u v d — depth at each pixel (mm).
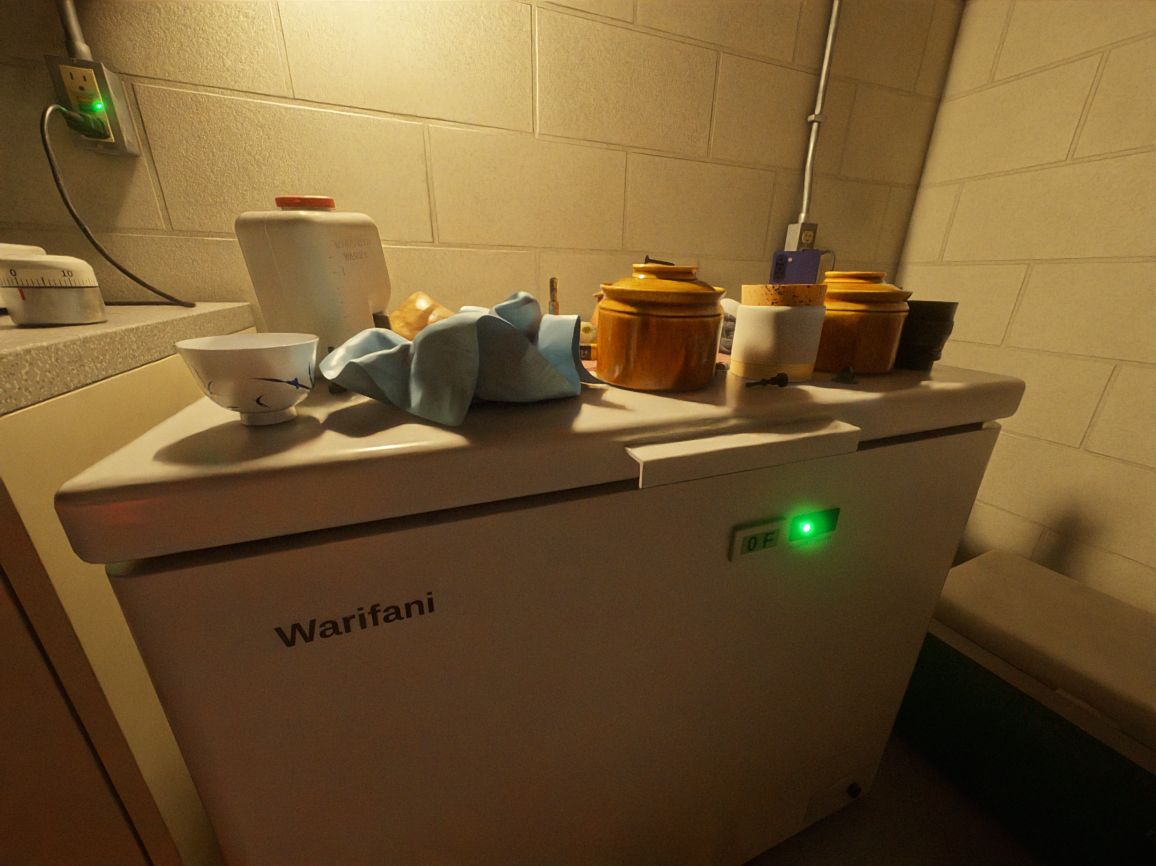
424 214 817
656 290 420
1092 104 923
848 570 559
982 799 846
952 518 614
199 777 329
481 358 357
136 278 561
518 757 444
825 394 465
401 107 754
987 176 1093
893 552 585
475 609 367
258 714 326
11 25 580
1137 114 870
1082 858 726
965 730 854
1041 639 763
